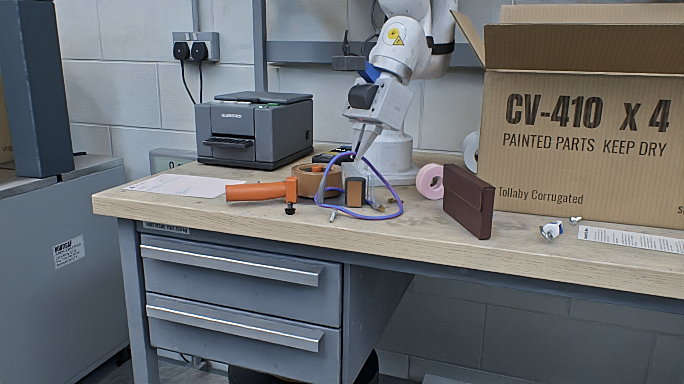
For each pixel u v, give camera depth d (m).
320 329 1.011
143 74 1.838
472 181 0.868
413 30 0.921
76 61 1.921
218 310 1.084
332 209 0.965
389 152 1.182
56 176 1.643
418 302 1.700
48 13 1.557
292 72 1.651
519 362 1.635
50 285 1.664
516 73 0.938
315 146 1.610
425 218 0.962
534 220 0.958
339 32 1.571
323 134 1.668
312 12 1.583
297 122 1.383
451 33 1.128
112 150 1.966
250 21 1.657
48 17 1.558
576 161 0.942
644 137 0.898
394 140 1.193
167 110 1.842
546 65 0.908
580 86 0.910
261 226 0.961
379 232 0.888
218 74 1.740
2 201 1.483
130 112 1.896
